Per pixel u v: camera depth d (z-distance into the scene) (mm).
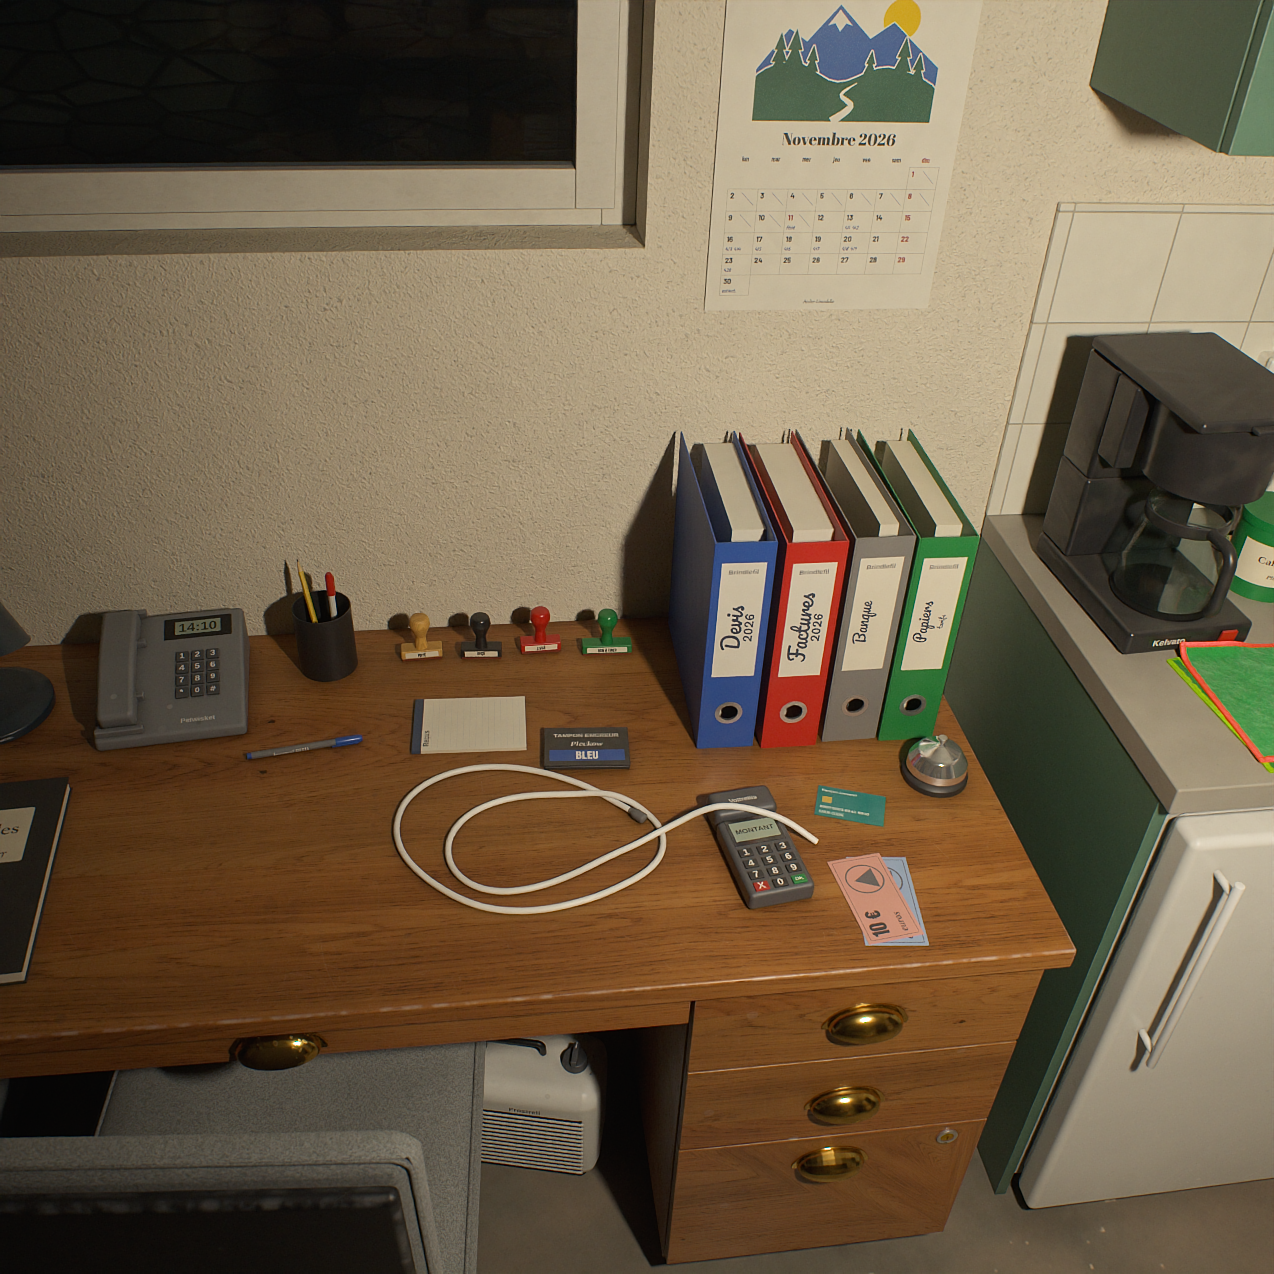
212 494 1622
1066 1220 1846
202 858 1404
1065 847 1598
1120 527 1614
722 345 1588
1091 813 1524
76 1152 942
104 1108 1453
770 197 1475
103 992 1249
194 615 1667
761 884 1367
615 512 1720
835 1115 1473
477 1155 1427
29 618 1699
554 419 1621
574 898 1377
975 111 1447
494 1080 1765
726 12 1343
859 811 1506
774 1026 1385
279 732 1587
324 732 1590
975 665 1867
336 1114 1456
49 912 1331
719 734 1581
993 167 1491
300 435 1587
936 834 1480
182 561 1677
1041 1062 1695
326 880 1385
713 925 1353
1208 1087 1663
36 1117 1921
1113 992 1532
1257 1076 1664
